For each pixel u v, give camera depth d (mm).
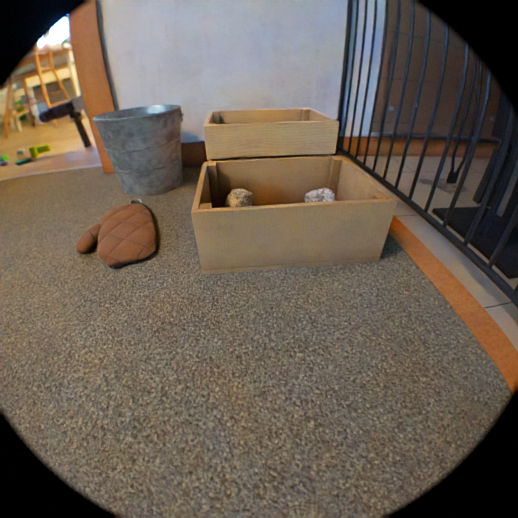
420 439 245
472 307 378
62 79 3207
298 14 731
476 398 271
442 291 417
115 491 212
